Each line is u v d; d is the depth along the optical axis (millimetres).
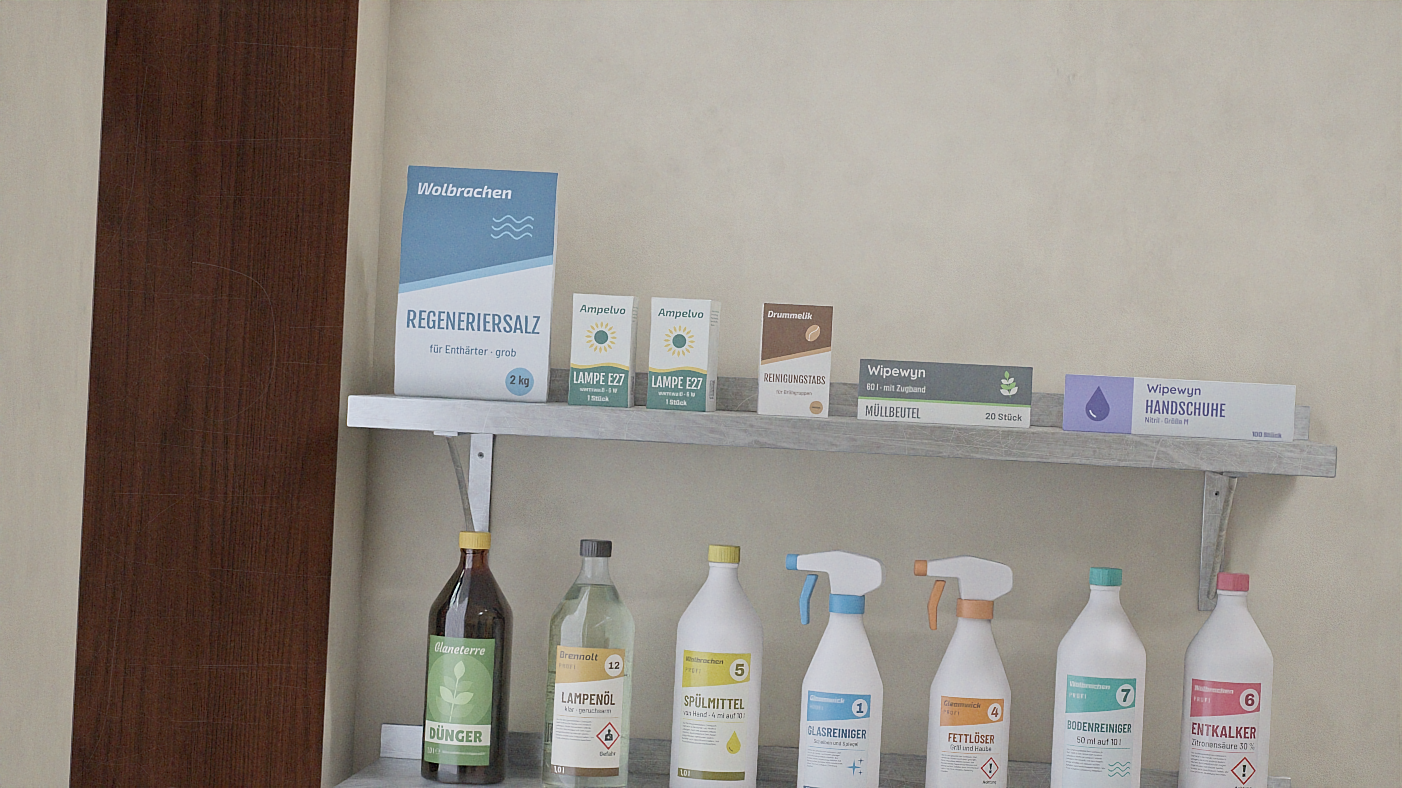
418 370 3221
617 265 3394
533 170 3400
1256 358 3340
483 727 3220
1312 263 3334
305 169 3248
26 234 2157
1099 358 3353
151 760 3265
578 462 3398
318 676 3250
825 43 3374
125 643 3266
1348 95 3330
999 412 3183
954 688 3191
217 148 3255
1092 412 3155
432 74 3408
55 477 2255
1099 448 3075
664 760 3380
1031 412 3346
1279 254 3337
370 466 3417
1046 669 3359
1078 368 3355
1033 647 3360
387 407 3131
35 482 2207
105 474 3267
